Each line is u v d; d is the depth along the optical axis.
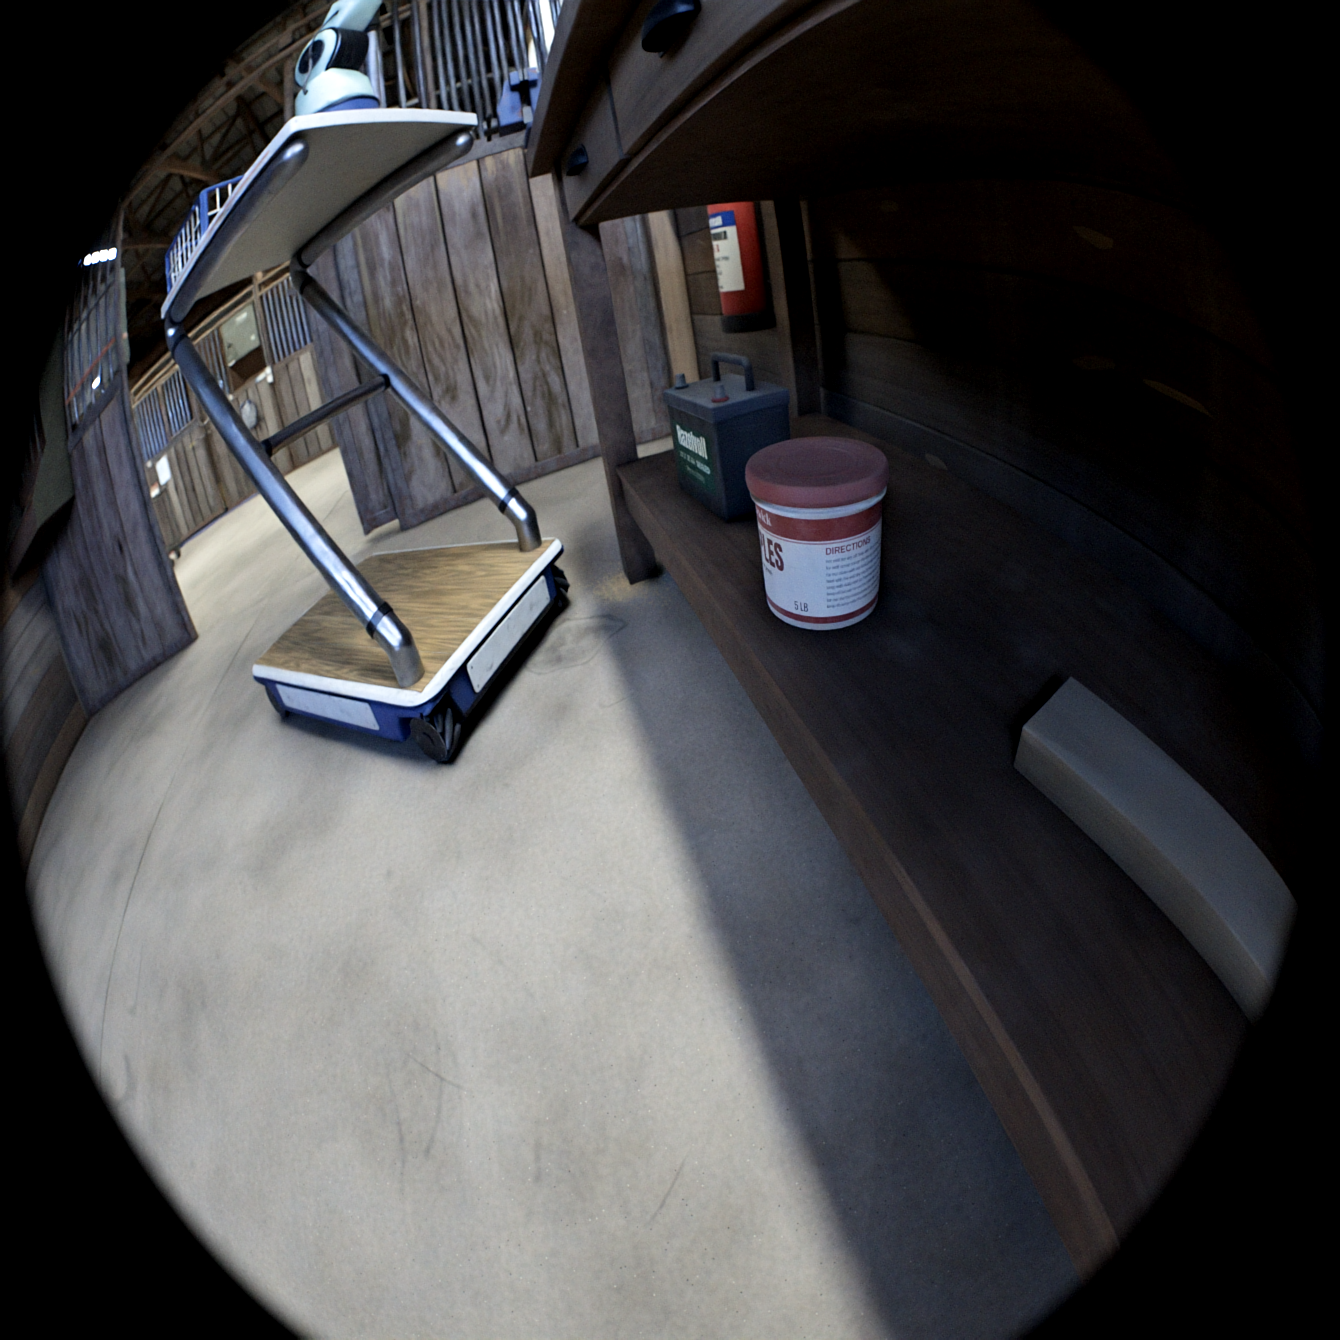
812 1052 0.484
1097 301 0.465
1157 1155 0.120
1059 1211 0.171
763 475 0.539
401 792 0.897
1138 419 0.471
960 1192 0.322
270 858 0.809
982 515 0.718
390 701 0.863
